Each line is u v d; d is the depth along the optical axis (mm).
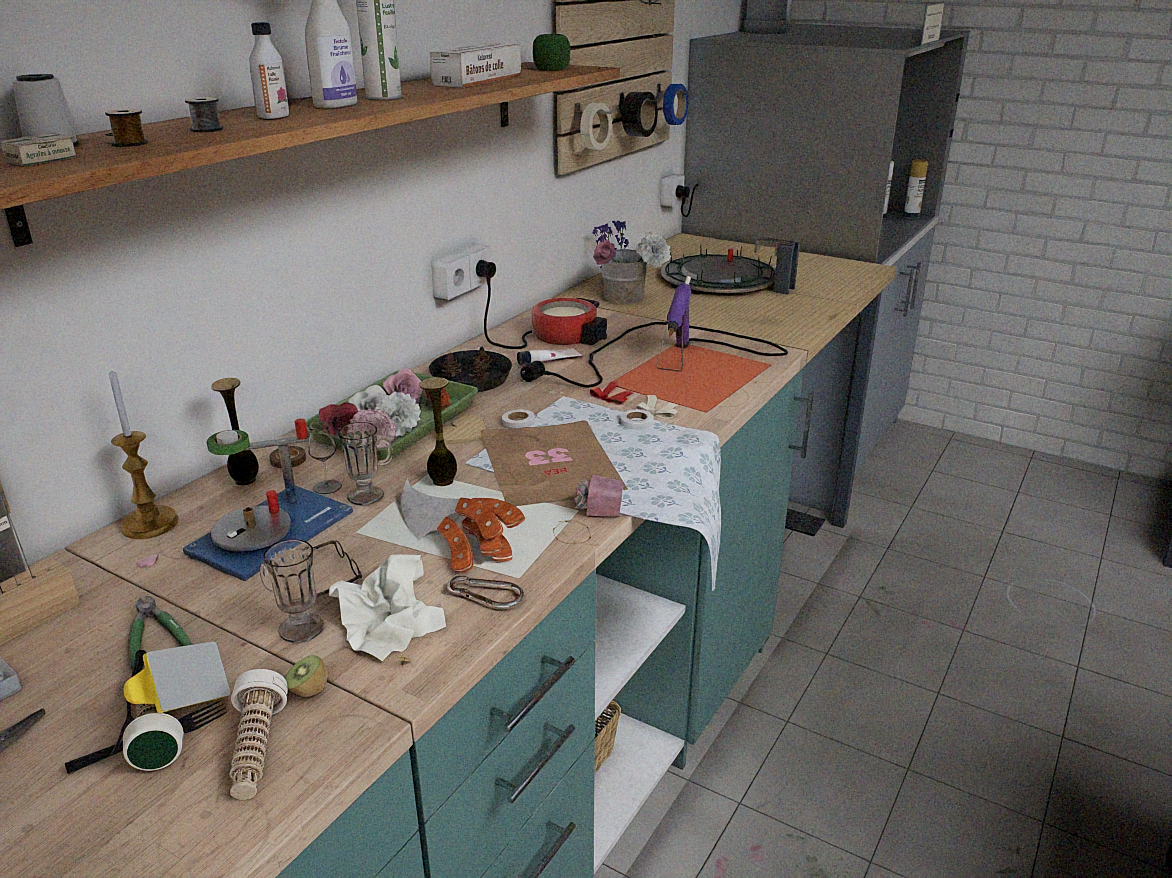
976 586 2879
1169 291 3196
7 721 1137
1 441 1351
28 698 1173
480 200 2170
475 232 2184
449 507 1507
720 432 1824
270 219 1669
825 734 2336
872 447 3479
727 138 2916
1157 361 3304
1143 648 2618
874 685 2492
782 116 2799
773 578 2443
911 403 3846
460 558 1410
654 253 2373
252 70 1416
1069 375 3478
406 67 1864
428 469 1627
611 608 2011
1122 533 3138
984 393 3671
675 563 1990
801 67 2714
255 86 1426
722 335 2281
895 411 3694
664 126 2787
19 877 944
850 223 2819
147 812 1018
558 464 1702
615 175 2670
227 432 1497
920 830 2078
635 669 1856
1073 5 3020
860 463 3364
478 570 1418
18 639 1274
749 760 2262
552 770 1539
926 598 2826
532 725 1434
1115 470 3519
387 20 1582
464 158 2085
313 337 1827
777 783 2199
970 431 3760
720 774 2223
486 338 2218
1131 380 3372
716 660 2183
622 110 2491
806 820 2104
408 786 1174
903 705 2425
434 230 2058
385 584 1320
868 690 2475
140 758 1051
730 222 3021
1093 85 3078
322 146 1730
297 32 1620
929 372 3753
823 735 2335
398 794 1159
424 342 2122
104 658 1240
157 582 1391
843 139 2732
